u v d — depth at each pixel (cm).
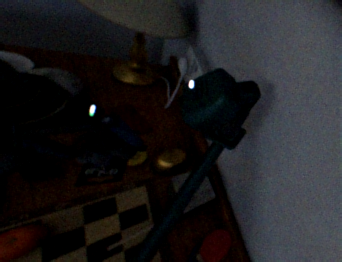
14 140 17.0
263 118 35.2
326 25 24.3
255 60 35.3
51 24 55.0
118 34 66.0
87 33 61.2
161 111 55.9
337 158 25.0
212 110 20.9
